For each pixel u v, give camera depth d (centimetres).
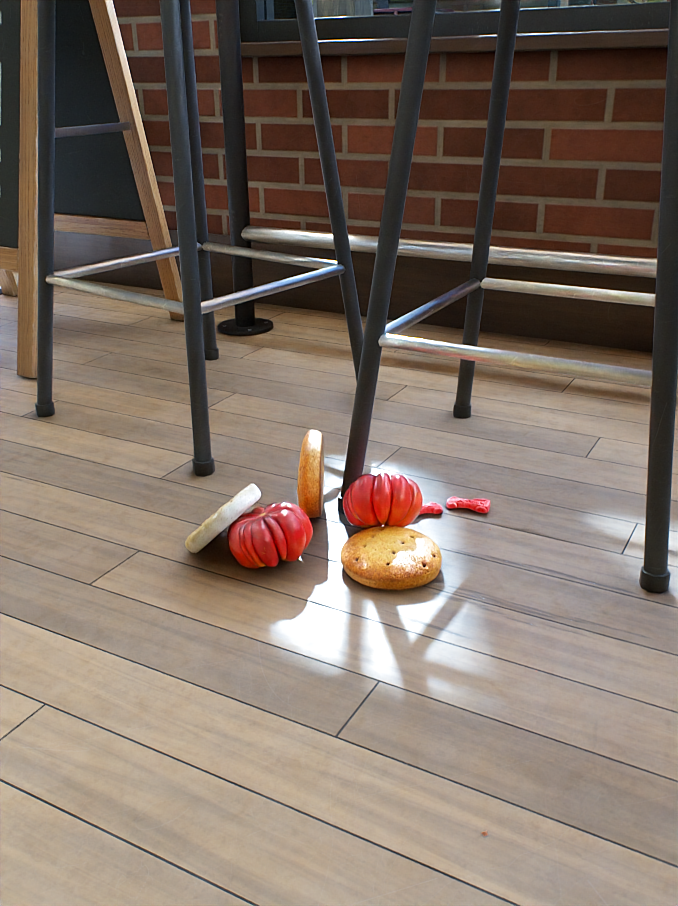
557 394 149.4
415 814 66.8
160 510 112.8
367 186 186.3
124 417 142.8
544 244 172.7
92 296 217.7
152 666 83.6
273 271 204.4
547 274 173.7
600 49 155.9
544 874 61.8
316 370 163.1
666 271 85.1
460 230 179.9
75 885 61.6
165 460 127.0
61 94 176.6
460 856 63.3
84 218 192.1
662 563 92.9
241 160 174.6
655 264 143.6
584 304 172.3
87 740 74.7
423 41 91.4
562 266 150.9
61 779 70.7
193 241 114.0
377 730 75.1
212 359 169.5
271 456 127.7
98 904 60.2
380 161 182.9
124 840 65.1
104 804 68.2
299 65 184.0
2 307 208.9
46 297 136.1
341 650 85.4
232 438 134.1
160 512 112.3
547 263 151.9
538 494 115.3
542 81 162.3
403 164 95.8
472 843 64.3
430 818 66.4
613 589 94.5
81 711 78.0
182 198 112.3
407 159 95.7
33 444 133.1
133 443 132.9
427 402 146.9
